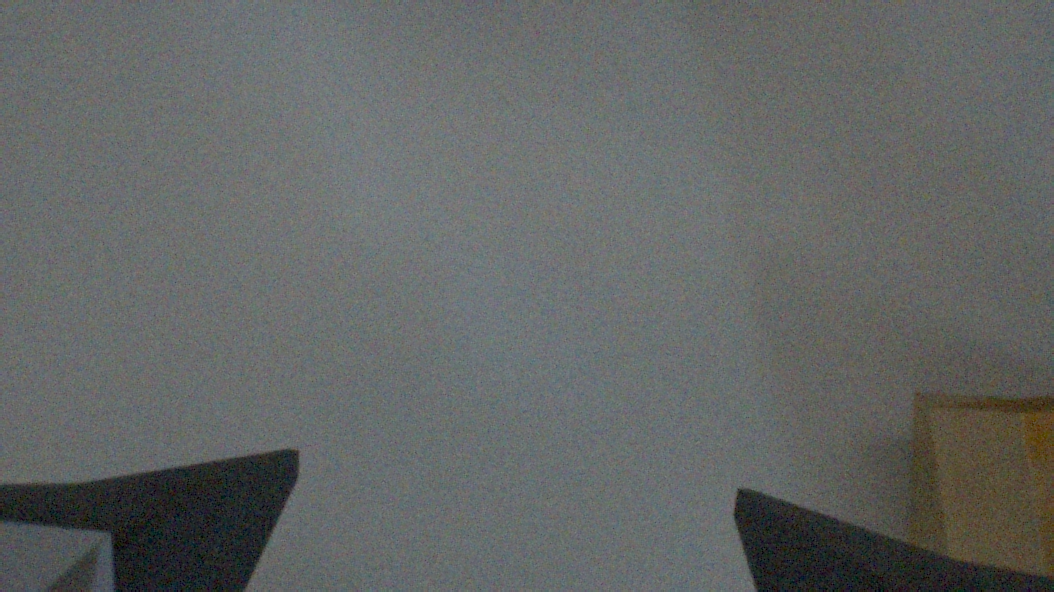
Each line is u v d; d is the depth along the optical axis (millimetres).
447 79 288
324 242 277
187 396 268
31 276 274
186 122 283
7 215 277
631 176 283
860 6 295
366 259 277
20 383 268
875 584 81
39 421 266
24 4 289
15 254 275
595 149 285
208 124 283
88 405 267
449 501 264
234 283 275
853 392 273
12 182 279
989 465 208
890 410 272
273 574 260
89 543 71
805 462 269
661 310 276
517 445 268
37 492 87
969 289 279
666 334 275
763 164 285
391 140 284
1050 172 286
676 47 291
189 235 277
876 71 291
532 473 266
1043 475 189
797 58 291
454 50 289
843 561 90
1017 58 293
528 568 262
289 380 270
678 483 267
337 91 286
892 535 265
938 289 279
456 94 287
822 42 293
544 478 266
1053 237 283
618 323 275
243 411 268
